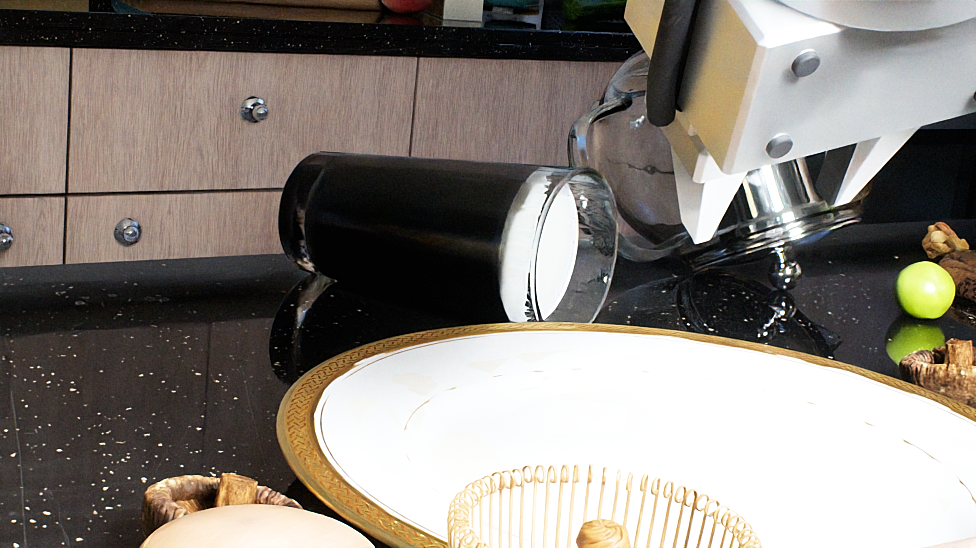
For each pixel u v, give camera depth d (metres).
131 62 1.789
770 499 0.497
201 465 0.498
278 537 0.302
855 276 0.849
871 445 0.552
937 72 0.343
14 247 1.772
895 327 0.752
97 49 1.764
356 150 1.978
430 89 2.013
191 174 1.865
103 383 0.564
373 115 1.978
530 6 2.233
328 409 0.504
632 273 0.805
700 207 0.386
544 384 0.580
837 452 0.546
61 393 0.549
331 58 1.925
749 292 0.791
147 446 0.509
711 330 0.714
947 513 0.497
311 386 0.521
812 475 0.522
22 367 0.572
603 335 0.618
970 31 0.336
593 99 2.159
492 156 2.093
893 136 0.389
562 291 0.701
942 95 0.351
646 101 0.356
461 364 0.571
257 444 0.521
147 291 0.684
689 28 0.339
